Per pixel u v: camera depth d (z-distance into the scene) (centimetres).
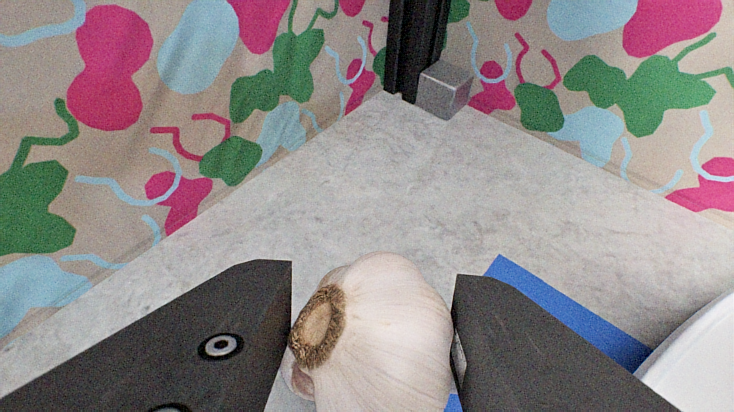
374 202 29.7
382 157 33.0
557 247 27.8
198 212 27.9
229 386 6.2
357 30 31.2
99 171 20.5
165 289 24.3
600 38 27.6
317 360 9.6
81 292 23.7
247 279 9.6
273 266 10.4
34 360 21.2
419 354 8.9
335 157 32.7
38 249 20.2
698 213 30.4
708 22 23.4
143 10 18.1
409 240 27.6
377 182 31.1
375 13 31.9
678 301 25.4
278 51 25.9
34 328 22.4
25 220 18.9
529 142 35.1
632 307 25.0
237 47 23.2
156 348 6.9
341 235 27.6
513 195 30.8
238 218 28.1
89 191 20.7
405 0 31.8
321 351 9.6
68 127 18.2
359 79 35.1
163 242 26.5
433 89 35.3
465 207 29.8
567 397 6.6
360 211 29.0
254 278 9.7
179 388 6.1
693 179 29.2
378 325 9.3
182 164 24.6
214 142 25.7
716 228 29.6
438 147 34.1
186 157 24.5
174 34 19.9
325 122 34.4
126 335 7.2
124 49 18.4
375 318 9.4
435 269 26.1
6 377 20.6
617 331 23.9
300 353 10.2
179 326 7.6
